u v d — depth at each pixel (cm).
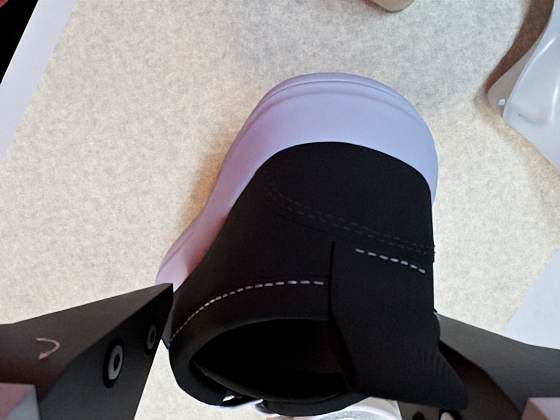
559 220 19.5
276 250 5.9
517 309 20.2
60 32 18.4
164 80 18.4
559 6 16.5
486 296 20.1
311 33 18.1
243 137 8.1
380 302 5.2
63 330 5.6
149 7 17.9
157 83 18.4
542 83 17.4
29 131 18.8
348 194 6.2
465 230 19.6
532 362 5.5
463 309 20.2
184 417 20.9
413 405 7.2
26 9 29.9
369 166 6.6
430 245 6.6
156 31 18.1
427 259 6.3
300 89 7.5
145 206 19.3
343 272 5.4
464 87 18.4
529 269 19.9
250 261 6.2
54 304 20.1
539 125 17.5
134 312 6.9
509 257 19.8
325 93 7.2
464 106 18.6
